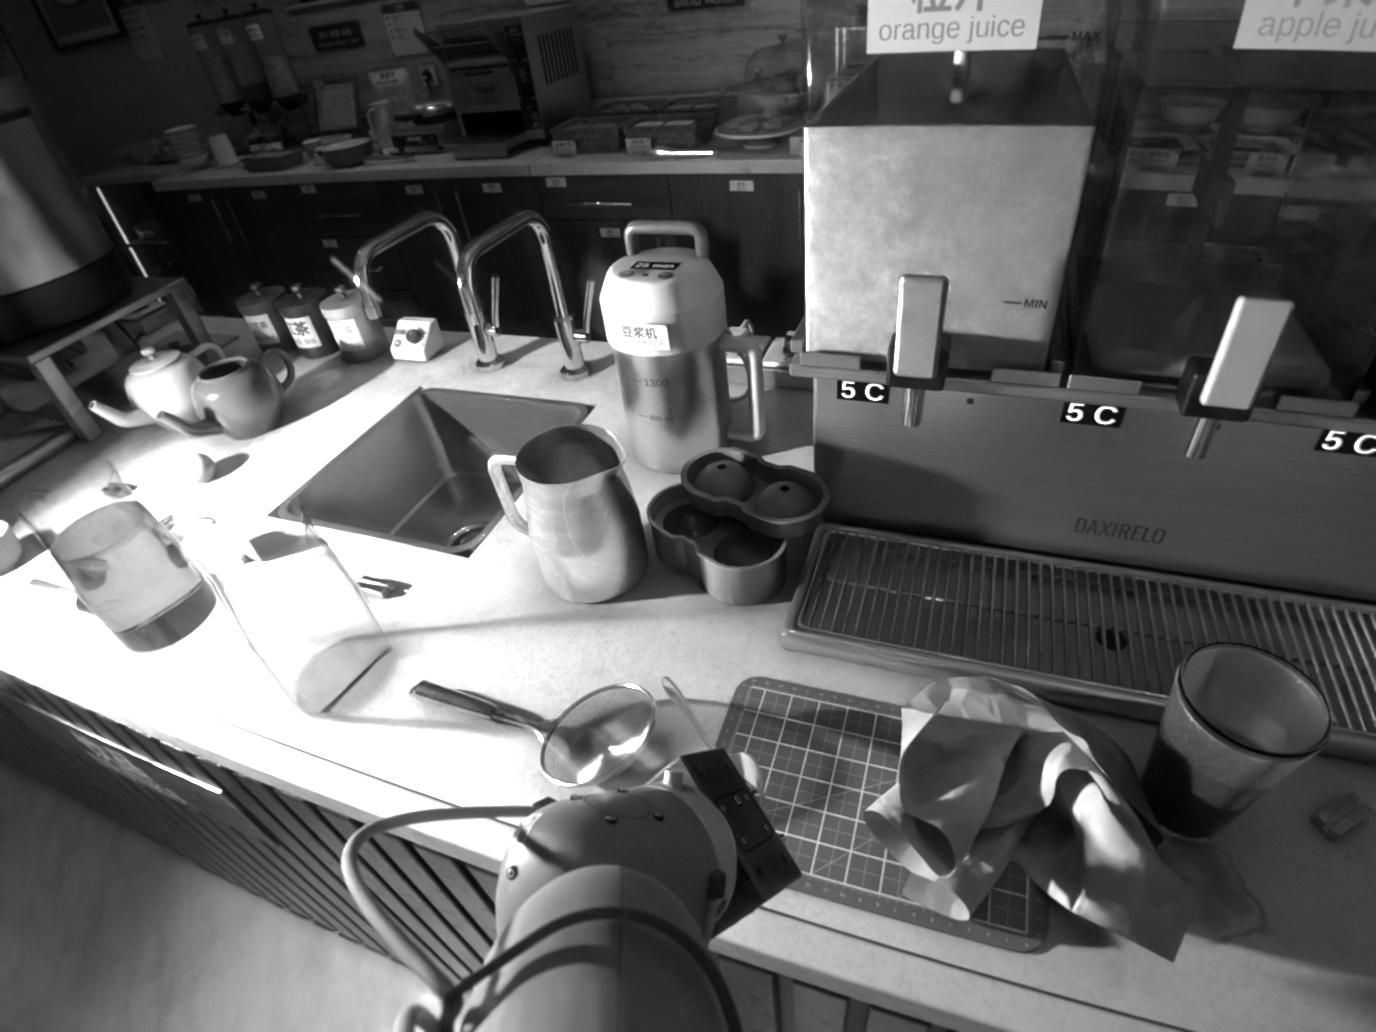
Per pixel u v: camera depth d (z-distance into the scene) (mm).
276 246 3043
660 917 211
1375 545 603
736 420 1008
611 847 282
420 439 1186
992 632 648
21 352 1061
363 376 1234
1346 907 459
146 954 1335
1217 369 440
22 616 821
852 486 759
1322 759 543
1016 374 527
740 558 775
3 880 1470
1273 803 521
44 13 3442
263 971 1301
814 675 659
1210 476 617
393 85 2968
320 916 1187
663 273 778
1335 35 348
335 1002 1252
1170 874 429
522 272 2710
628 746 598
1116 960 454
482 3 2771
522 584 788
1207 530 651
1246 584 691
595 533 698
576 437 746
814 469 763
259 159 2805
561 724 633
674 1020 167
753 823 397
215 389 1033
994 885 498
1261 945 449
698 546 728
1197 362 468
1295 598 643
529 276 2711
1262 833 505
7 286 1051
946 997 449
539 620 744
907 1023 502
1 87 969
